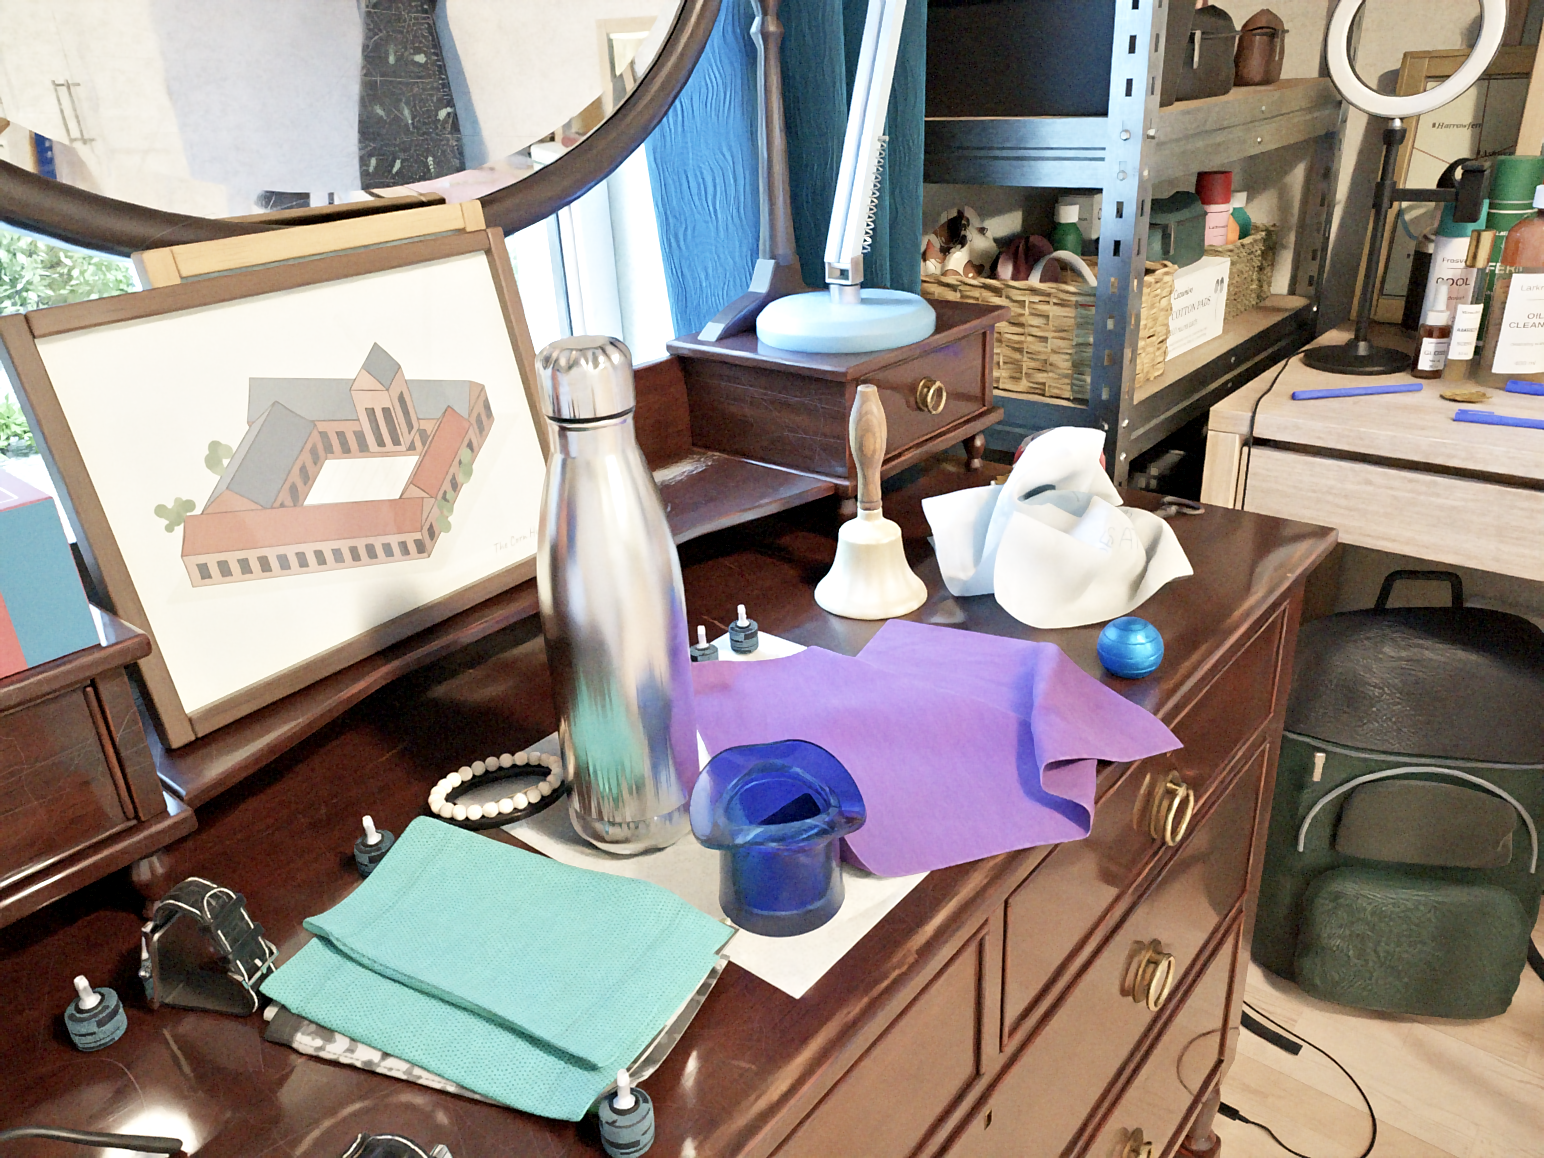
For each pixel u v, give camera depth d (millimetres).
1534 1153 1294
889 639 793
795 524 997
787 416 941
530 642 820
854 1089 525
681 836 594
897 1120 569
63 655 496
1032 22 1212
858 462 811
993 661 758
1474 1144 1306
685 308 1180
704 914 529
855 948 526
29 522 474
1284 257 1769
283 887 588
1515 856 1379
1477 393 1297
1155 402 1343
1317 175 1683
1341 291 1735
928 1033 575
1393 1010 1431
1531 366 1305
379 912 542
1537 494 1155
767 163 985
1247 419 1298
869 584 827
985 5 1236
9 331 537
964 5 1251
